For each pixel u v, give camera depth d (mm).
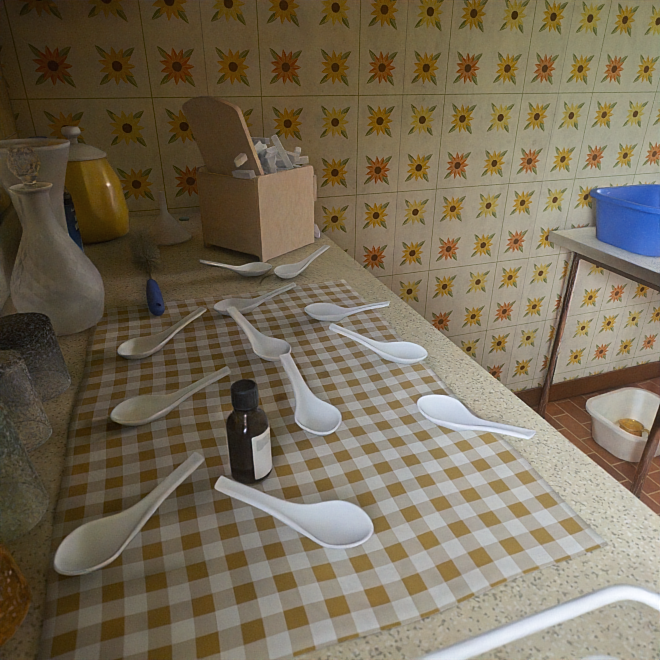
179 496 462
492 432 544
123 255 1058
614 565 400
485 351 1957
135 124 1249
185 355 688
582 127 1678
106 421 558
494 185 1660
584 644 345
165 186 1331
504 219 1729
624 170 1812
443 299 1786
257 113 1331
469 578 388
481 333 1912
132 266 999
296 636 347
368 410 579
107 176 1103
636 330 2201
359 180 1500
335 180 1476
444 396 574
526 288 1892
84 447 520
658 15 1598
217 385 624
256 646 341
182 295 873
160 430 546
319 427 543
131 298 860
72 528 428
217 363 670
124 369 655
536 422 562
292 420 562
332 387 621
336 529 423
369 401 595
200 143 1003
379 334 744
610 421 1855
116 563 398
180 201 1359
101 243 1130
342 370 656
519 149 1635
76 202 1071
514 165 1653
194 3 1186
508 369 2041
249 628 352
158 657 335
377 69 1384
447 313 1818
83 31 1139
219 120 926
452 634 351
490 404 592
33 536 423
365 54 1358
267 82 1307
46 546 414
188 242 1139
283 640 345
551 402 2196
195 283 922
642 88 1692
